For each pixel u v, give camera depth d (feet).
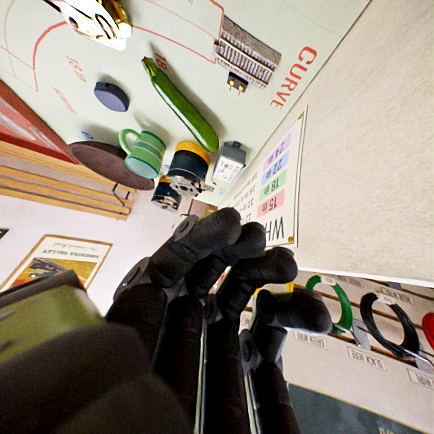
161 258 0.193
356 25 0.862
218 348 0.212
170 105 1.188
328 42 0.910
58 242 6.248
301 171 0.830
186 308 0.212
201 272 0.229
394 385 1.390
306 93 1.058
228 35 0.914
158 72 1.088
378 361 1.406
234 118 1.291
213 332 0.224
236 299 0.236
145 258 0.212
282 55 0.959
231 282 0.245
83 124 1.809
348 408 1.483
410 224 0.424
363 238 0.490
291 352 1.238
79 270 6.153
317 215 0.649
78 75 1.360
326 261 0.565
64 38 1.189
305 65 0.980
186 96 1.235
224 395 0.186
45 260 6.049
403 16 0.661
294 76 1.021
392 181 0.478
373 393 1.330
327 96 0.854
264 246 0.202
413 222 0.421
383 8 0.756
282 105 1.155
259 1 0.845
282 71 1.010
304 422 1.368
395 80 0.585
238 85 1.073
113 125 1.696
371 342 1.439
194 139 1.571
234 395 0.189
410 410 1.371
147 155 1.537
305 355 1.262
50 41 1.234
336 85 0.824
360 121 0.630
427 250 0.394
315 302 0.194
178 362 0.175
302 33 0.895
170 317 0.204
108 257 6.459
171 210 2.467
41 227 6.290
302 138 0.914
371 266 0.459
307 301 0.195
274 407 0.201
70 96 1.548
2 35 1.314
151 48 1.069
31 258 5.999
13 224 6.173
